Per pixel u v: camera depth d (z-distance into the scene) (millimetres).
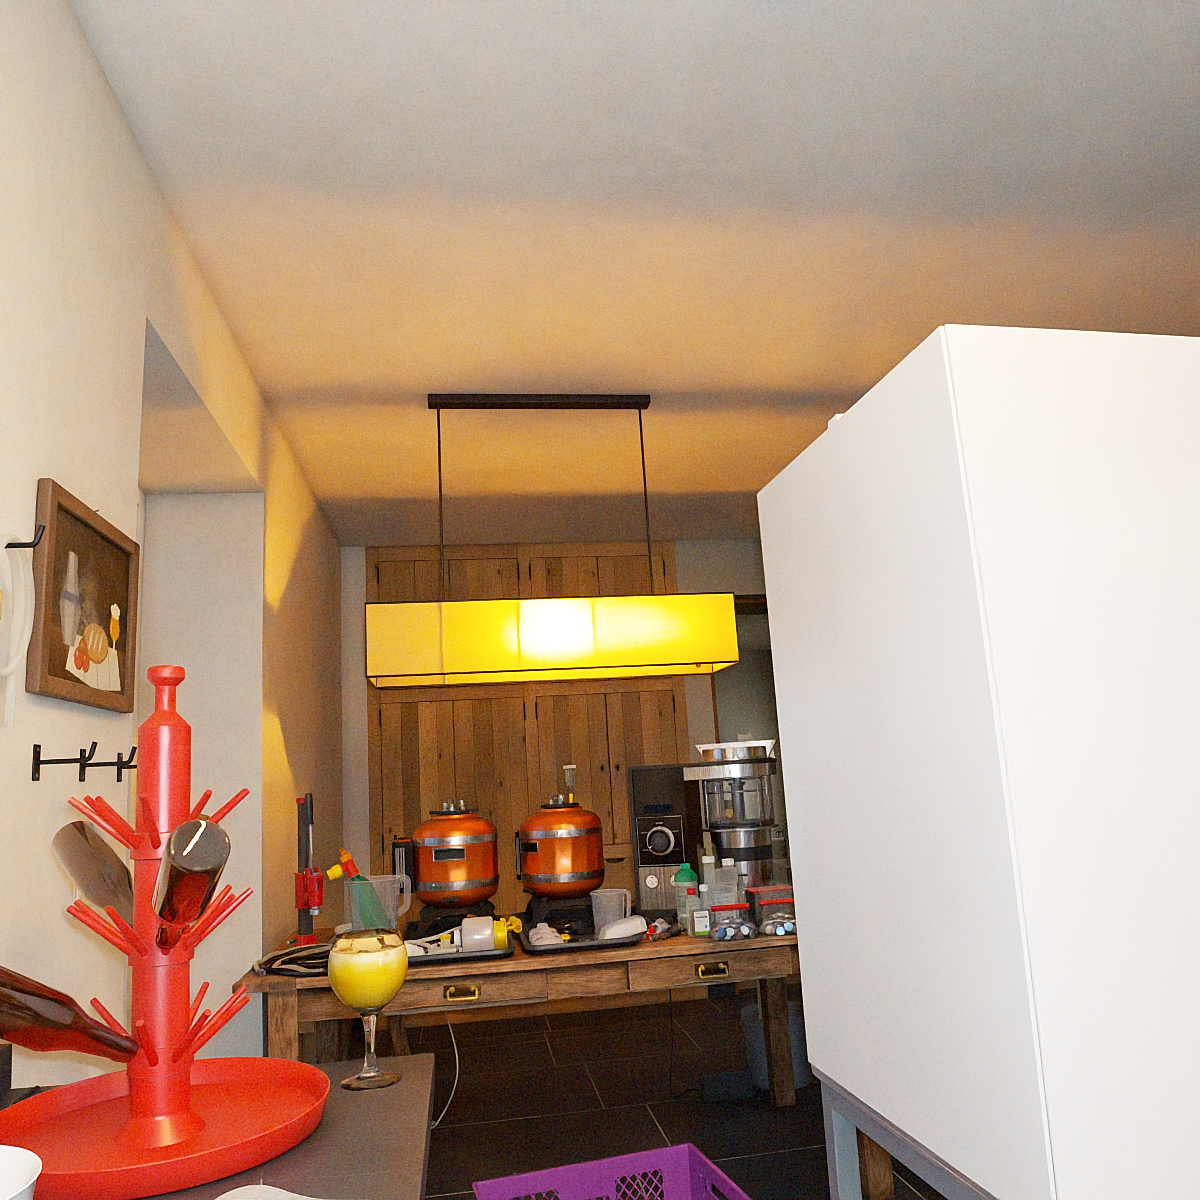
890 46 1794
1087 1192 962
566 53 1769
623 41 1748
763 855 3011
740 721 10895
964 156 2145
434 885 2978
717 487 4605
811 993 1599
